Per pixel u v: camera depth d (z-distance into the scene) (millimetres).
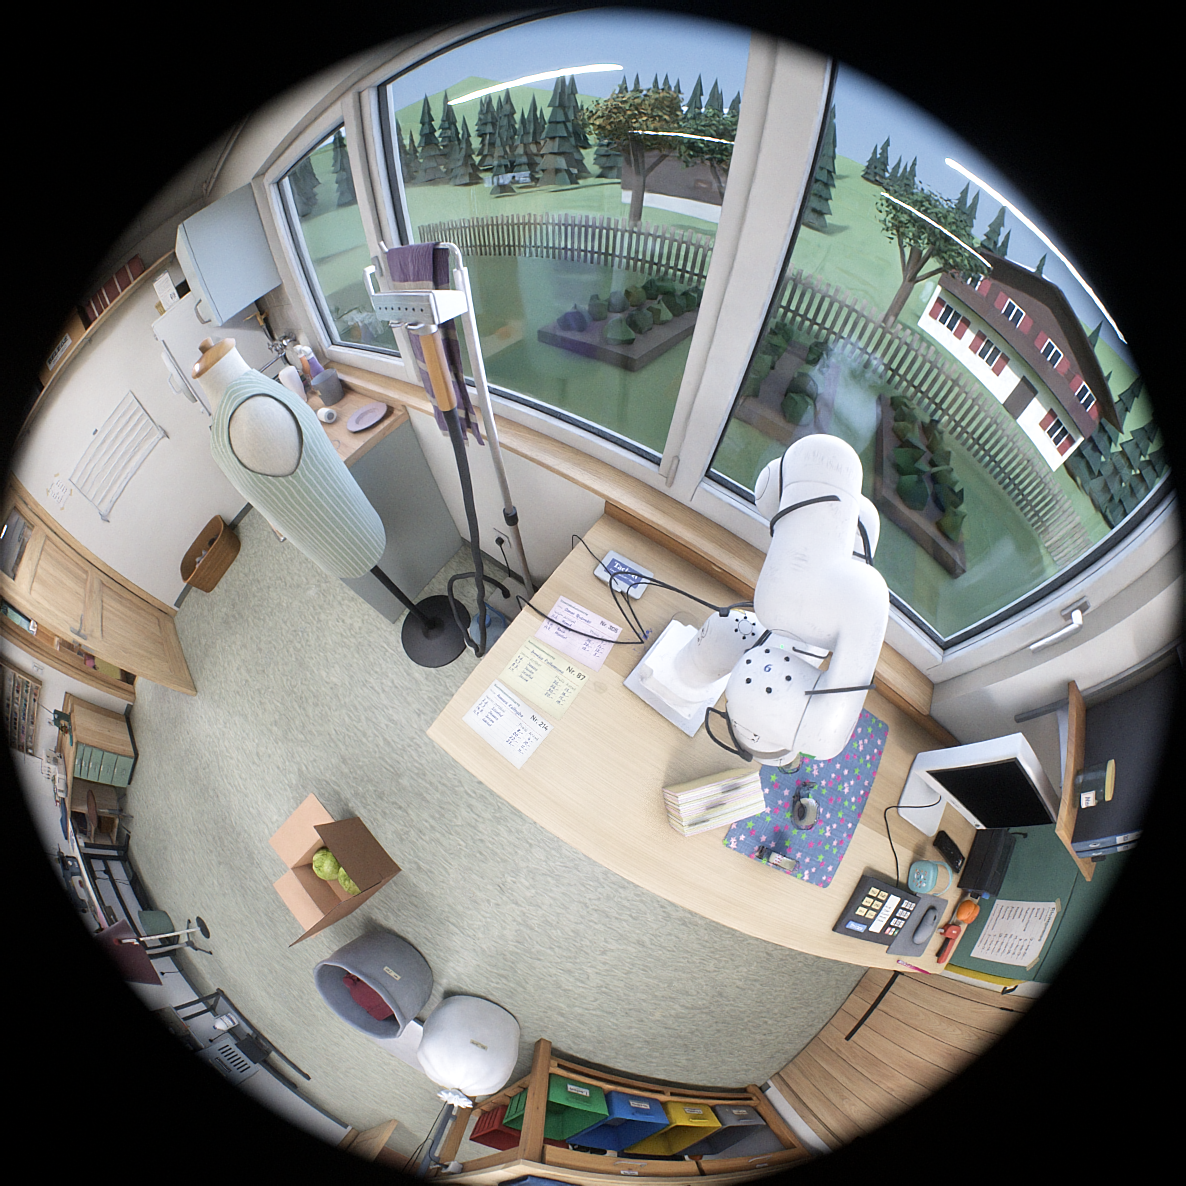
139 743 1072
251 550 1804
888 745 615
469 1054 502
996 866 325
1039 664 282
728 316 361
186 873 789
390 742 1405
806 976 904
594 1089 506
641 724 642
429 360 401
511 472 984
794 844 535
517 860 1233
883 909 418
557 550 1223
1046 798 191
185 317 489
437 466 1254
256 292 583
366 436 960
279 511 549
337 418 1017
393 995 628
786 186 157
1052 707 264
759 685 259
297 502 556
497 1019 774
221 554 1627
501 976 970
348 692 1482
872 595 216
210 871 879
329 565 770
